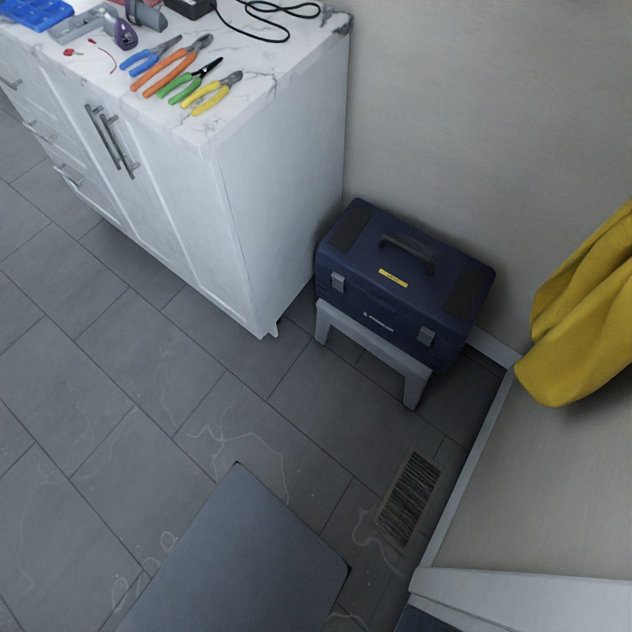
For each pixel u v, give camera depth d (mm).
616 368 533
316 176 1199
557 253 1026
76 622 1132
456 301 1027
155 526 1243
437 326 1017
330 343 1535
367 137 1176
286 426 1385
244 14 960
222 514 1248
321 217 1374
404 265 1089
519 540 654
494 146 944
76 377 1490
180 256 1374
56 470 1331
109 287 1683
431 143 1049
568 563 493
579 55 727
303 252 1384
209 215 997
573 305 618
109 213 1657
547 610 458
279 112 900
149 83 829
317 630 1106
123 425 1398
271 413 1409
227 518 1242
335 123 1144
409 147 1103
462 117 946
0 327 1601
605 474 517
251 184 940
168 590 1155
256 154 901
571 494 572
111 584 1173
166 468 1326
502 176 982
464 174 1048
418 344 1127
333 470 1312
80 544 1225
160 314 1613
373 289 1081
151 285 1683
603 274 542
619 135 770
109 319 1607
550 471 679
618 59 697
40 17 962
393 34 919
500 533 746
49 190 1973
